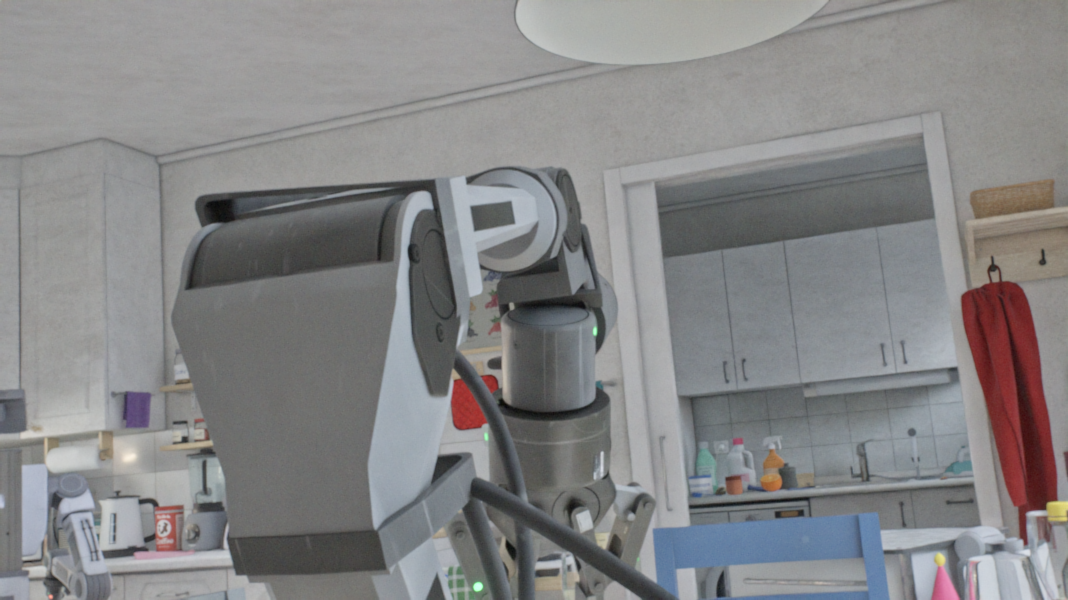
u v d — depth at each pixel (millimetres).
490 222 507
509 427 642
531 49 3705
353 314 343
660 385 3719
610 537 718
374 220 357
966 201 3420
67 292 4168
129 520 3963
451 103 4084
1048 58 3392
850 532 1957
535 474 642
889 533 2401
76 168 4248
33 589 3715
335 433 342
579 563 712
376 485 343
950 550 2144
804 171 5596
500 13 3399
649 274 3783
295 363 347
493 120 4022
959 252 3396
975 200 3198
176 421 4208
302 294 349
